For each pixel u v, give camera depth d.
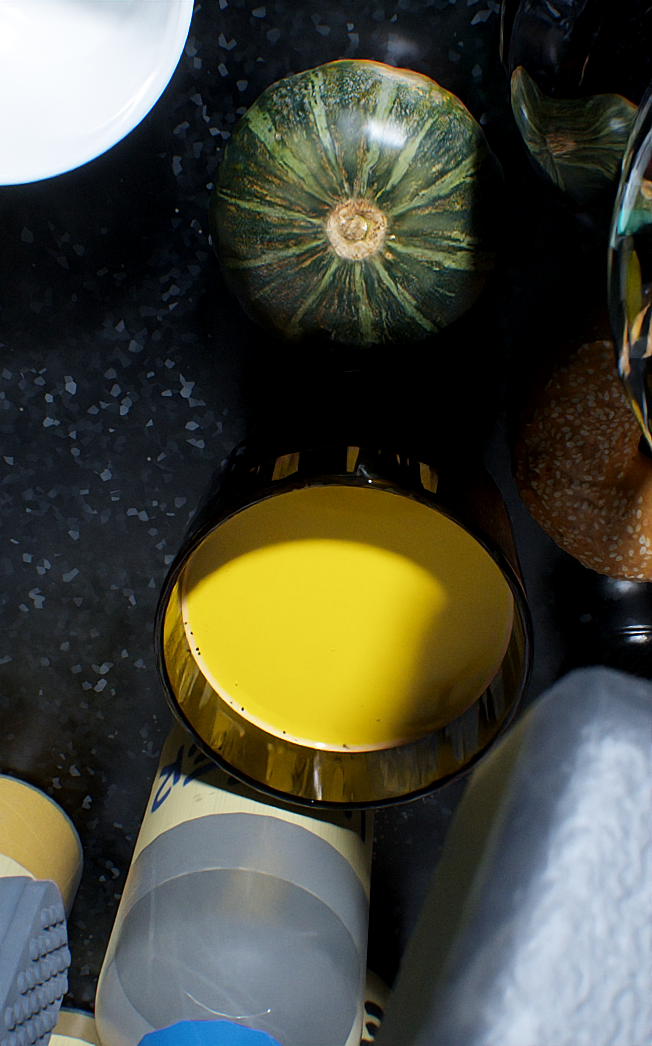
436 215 0.340
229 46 0.382
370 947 0.496
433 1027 0.059
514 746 0.067
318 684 0.365
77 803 0.482
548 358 0.397
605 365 0.386
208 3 0.378
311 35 0.380
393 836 0.481
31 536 0.443
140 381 0.422
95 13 0.371
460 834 0.074
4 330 0.417
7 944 0.206
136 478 0.434
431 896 0.076
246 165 0.344
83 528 0.441
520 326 0.410
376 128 0.335
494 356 0.414
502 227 0.352
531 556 0.438
